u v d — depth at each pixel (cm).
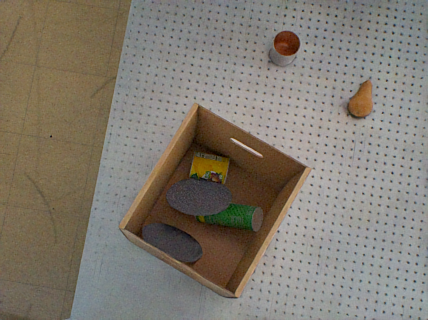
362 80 176.1
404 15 178.7
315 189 171.9
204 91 176.7
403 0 179.3
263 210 170.8
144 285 168.7
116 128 174.7
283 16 178.9
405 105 175.0
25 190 246.9
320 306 167.6
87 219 245.1
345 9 179.5
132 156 173.6
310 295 168.0
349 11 179.0
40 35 255.6
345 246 169.7
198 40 178.1
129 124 174.8
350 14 178.8
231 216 159.1
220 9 179.3
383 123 174.4
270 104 175.3
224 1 179.6
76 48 254.8
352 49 177.4
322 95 175.6
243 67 176.9
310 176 172.5
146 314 167.6
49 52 254.6
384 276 168.6
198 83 176.3
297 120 174.7
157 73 176.8
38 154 248.8
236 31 178.4
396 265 168.9
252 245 152.6
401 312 167.2
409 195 171.5
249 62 177.1
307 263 169.2
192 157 173.0
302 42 177.8
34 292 241.4
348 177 172.3
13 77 253.3
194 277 155.6
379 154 173.2
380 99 175.3
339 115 174.8
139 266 169.4
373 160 172.9
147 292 168.4
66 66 253.8
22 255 243.3
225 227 170.3
